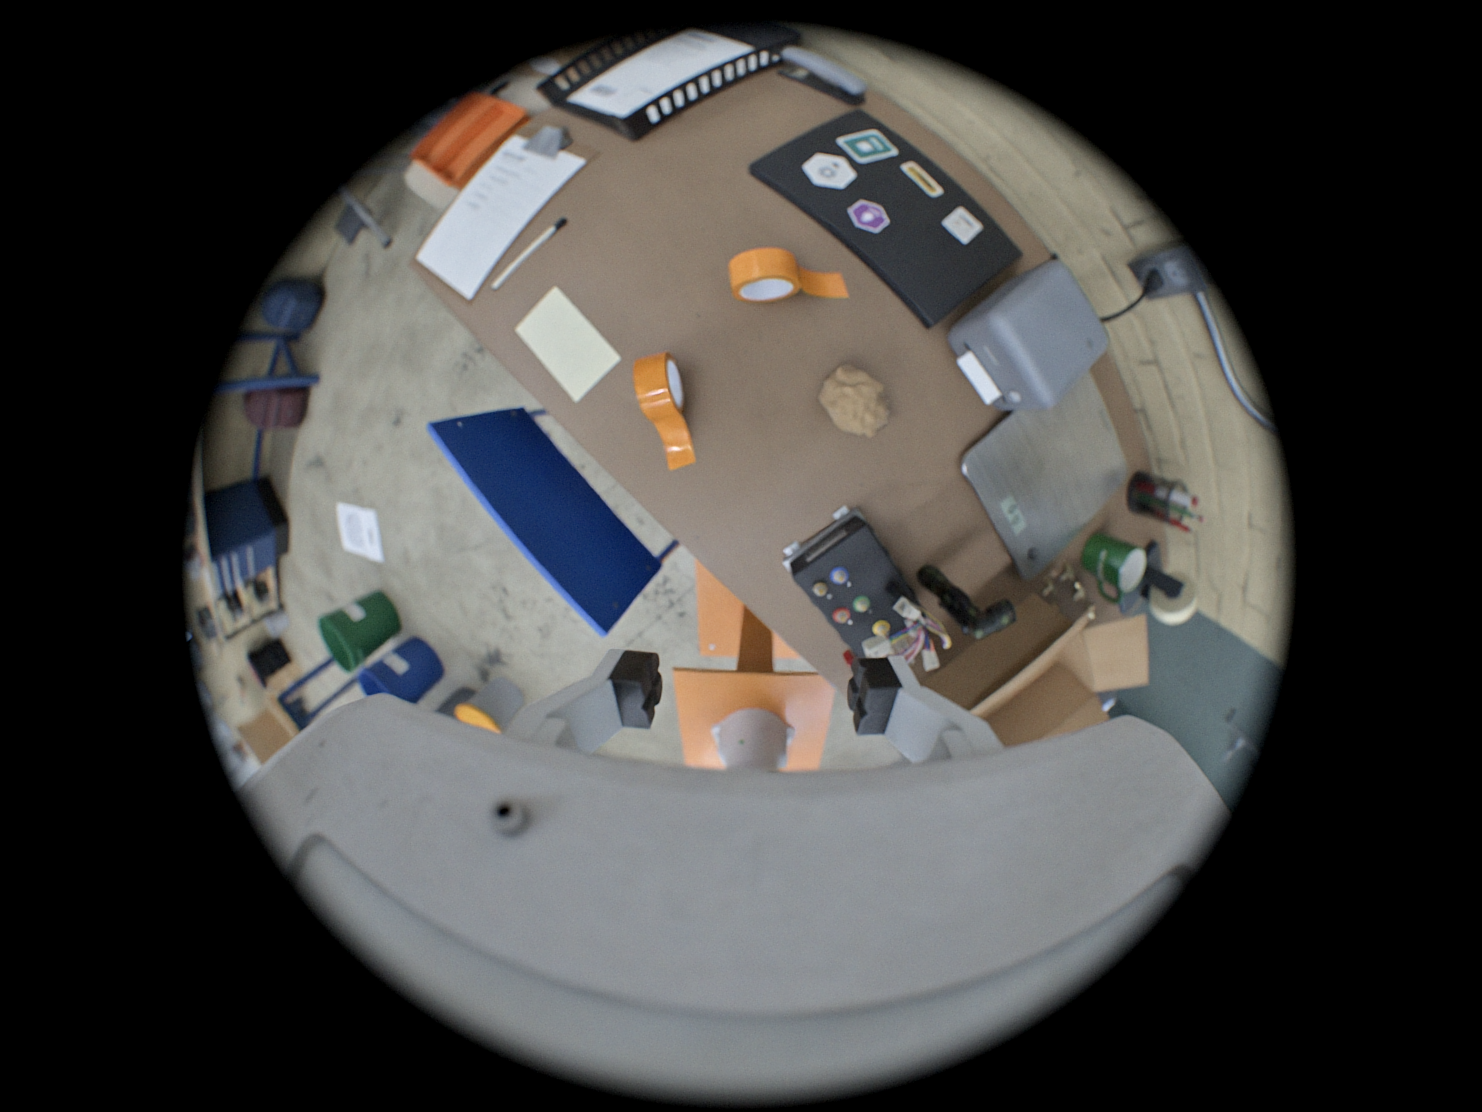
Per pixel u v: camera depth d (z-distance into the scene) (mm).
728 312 364
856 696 95
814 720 733
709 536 469
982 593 475
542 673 1532
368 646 1257
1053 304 217
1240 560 219
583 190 291
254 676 1535
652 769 51
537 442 538
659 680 102
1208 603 335
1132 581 361
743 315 365
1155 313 189
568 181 280
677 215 313
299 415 1002
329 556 1419
